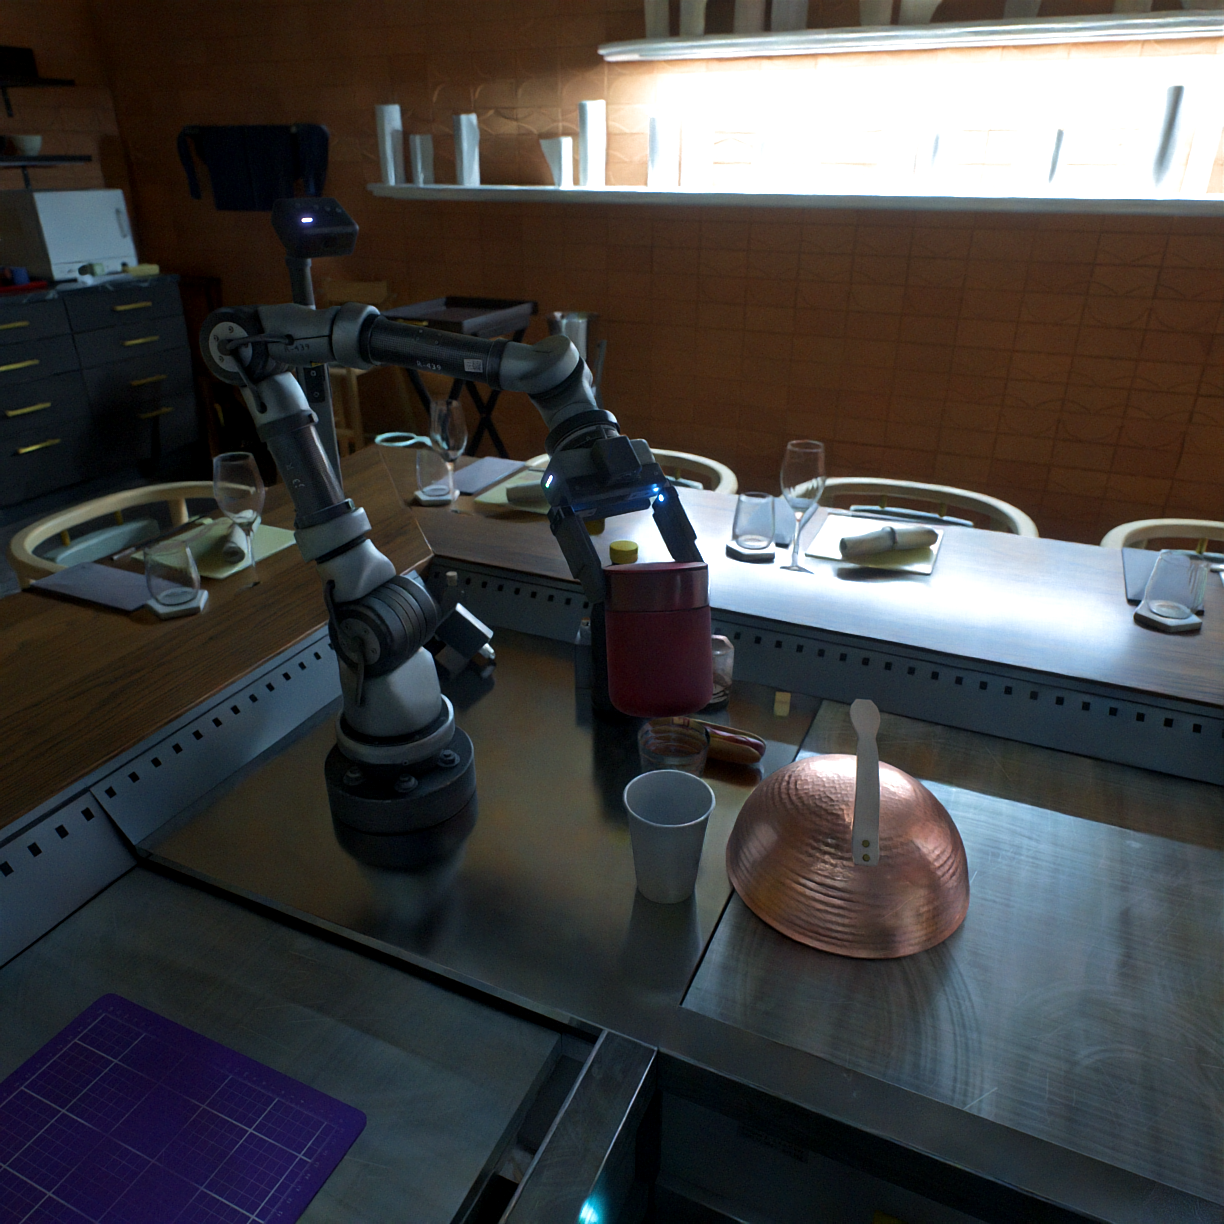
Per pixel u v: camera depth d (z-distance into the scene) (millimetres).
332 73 3965
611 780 1100
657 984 829
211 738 1112
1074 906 917
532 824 1028
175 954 893
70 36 4266
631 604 738
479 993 863
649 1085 767
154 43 4272
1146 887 940
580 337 3496
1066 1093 734
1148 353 3133
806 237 3437
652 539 1708
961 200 2961
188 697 1127
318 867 966
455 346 853
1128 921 899
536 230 3868
